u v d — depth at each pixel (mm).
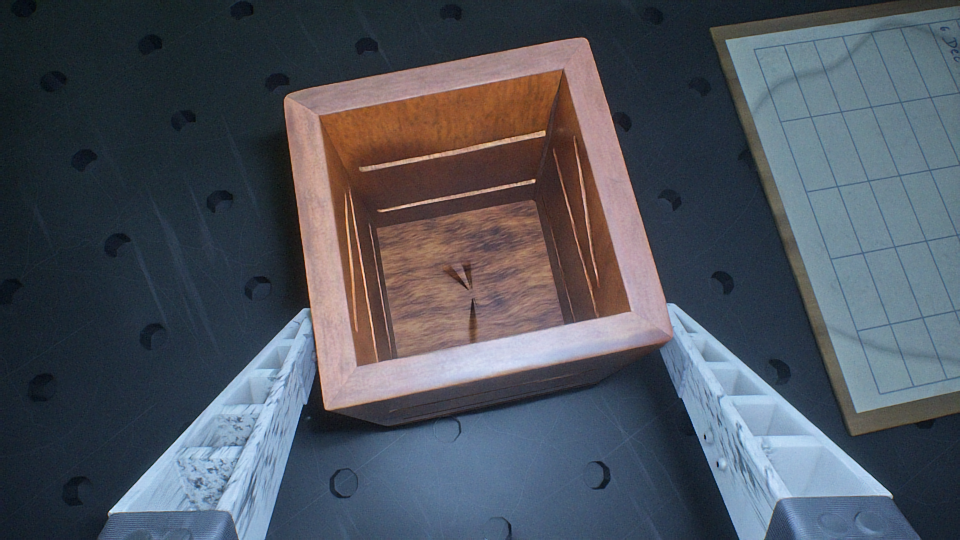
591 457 292
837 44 358
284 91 335
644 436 296
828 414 303
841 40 359
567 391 299
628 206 162
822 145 340
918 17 367
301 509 278
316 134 167
